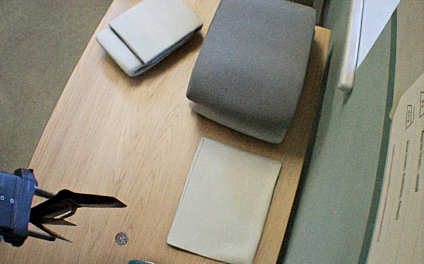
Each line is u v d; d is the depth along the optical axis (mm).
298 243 656
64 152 783
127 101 829
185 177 767
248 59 711
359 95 537
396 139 334
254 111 703
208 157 780
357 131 496
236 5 775
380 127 399
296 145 794
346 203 446
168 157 782
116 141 794
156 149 788
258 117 707
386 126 379
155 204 745
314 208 623
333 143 631
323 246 484
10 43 1909
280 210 743
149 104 827
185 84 845
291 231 768
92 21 1950
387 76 418
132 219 733
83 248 708
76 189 753
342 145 561
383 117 398
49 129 803
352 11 652
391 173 323
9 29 1949
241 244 713
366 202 374
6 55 1878
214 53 716
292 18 764
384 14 651
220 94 705
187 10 861
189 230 724
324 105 839
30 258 694
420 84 303
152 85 844
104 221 730
